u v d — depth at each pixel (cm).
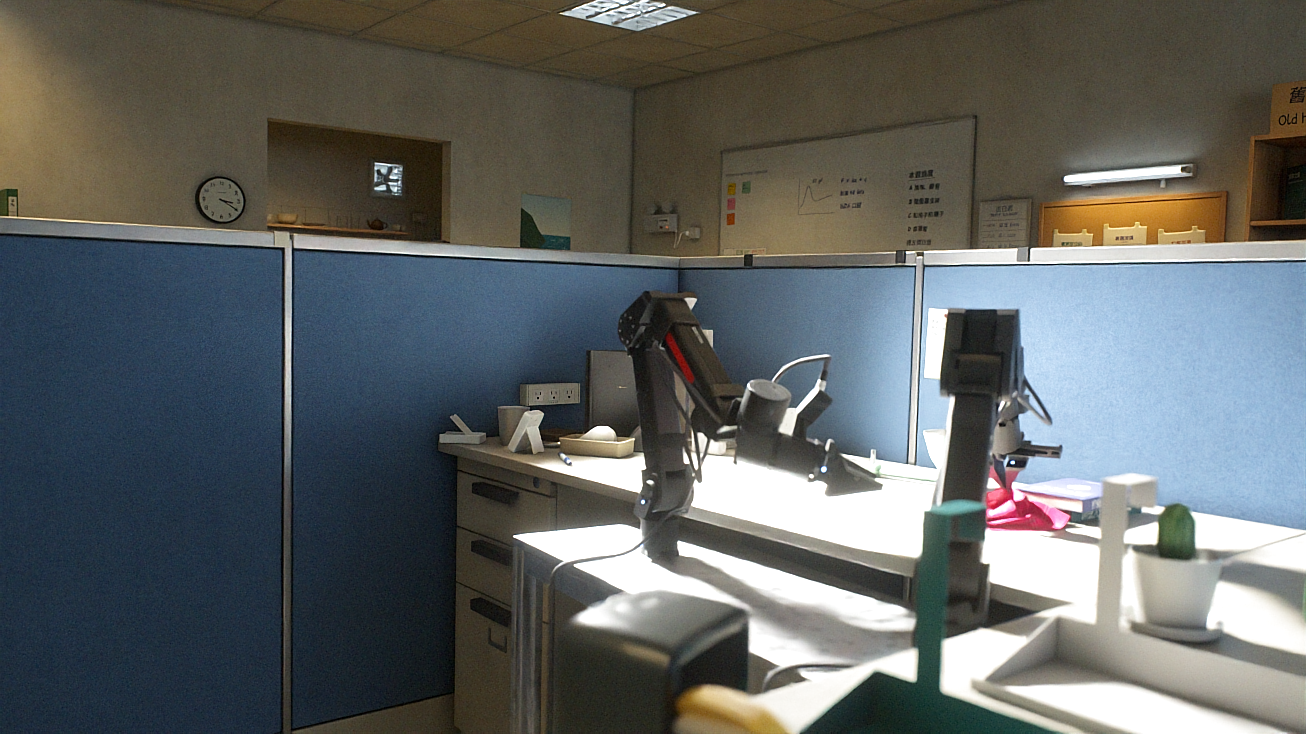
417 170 955.8
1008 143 545.6
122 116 575.7
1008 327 131.6
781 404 143.4
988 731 78.0
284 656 228.5
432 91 688.2
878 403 237.9
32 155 550.6
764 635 129.2
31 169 550.7
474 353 252.6
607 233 783.0
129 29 575.0
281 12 599.1
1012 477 164.0
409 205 953.3
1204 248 181.6
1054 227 525.3
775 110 675.2
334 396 231.7
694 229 732.1
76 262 198.6
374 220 918.9
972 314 135.2
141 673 210.7
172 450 211.5
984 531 83.8
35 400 196.0
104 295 202.0
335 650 235.8
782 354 261.0
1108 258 195.0
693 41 641.7
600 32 625.7
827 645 126.0
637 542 177.3
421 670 249.5
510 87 723.9
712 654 73.8
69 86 559.0
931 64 581.5
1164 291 187.3
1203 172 470.0
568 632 68.0
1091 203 509.5
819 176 645.7
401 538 244.0
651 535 165.5
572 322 269.6
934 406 226.1
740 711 55.0
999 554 146.2
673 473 167.4
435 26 621.4
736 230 704.1
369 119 662.9
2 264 191.3
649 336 168.0
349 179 916.9
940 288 224.3
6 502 194.2
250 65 615.8
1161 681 94.5
